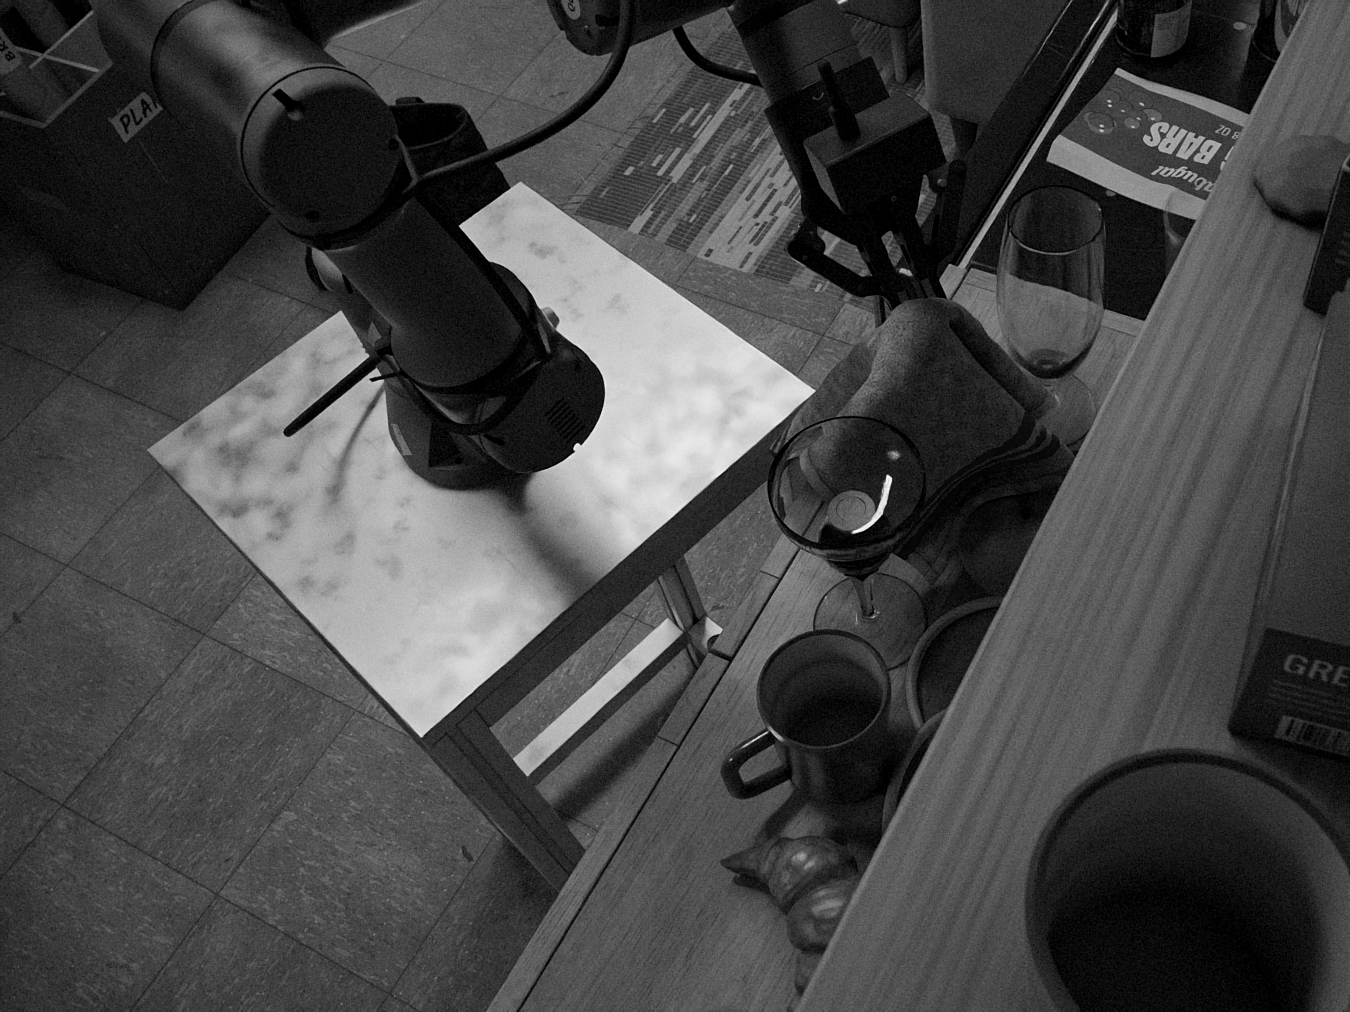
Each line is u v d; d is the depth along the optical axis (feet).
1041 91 4.243
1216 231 1.754
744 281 7.656
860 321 7.422
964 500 2.912
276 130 1.963
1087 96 4.195
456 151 6.809
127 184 7.267
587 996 2.608
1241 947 1.234
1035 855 0.983
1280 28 3.981
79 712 6.458
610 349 3.517
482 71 8.880
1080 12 4.440
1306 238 1.734
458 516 3.262
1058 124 4.136
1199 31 4.320
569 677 6.350
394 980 5.630
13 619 6.785
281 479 3.368
